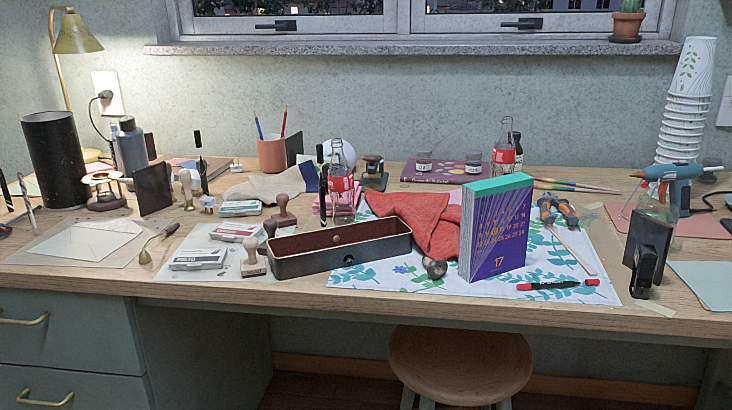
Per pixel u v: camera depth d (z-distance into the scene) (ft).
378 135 4.713
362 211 3.721
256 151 4.954
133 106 4.965
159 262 3.118
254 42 4.683
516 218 2.812
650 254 2.570
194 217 3.700
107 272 3.024
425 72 4.438
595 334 2.801
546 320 2.636
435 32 4.583
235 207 3.724
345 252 2.976
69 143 3.741
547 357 5.353
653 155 4.420
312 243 3.163
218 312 4.343
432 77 4.445
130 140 4.010
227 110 4.838
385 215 3.423
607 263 2.998
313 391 5.590
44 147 3.652
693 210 3.526
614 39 4.110
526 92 4.377
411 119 4.612
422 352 3.758
